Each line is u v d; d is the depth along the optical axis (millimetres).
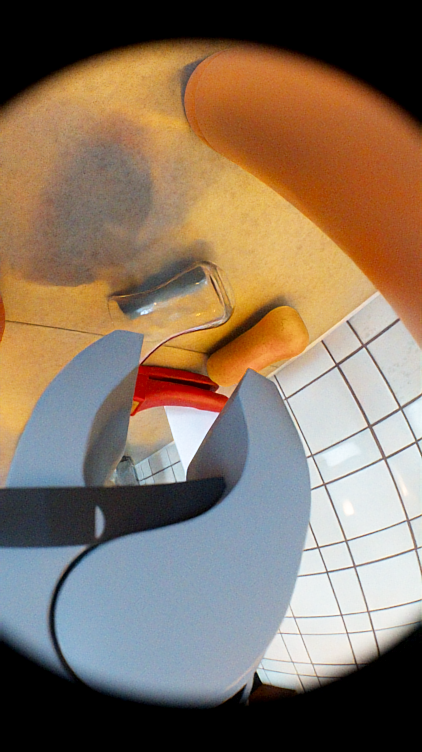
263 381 105
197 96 64
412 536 237
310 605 324
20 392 240
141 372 275
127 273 171
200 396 312
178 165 113
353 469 330
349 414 347
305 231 184
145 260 167
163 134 93
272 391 101
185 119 88
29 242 118
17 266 127
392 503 274
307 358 409
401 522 257
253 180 133
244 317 271
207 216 150
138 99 72
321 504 359
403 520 254
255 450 69
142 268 172
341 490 339
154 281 187
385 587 239
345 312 343
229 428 90
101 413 66
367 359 332
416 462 259
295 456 73
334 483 349
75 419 57
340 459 349
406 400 282
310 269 232
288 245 195
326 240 200
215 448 99
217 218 154
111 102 69
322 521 352
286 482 64
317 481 372
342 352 363
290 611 349
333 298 296
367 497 305
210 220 154
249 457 66
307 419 400
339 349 367
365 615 242
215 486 67
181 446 352
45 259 133
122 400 84
